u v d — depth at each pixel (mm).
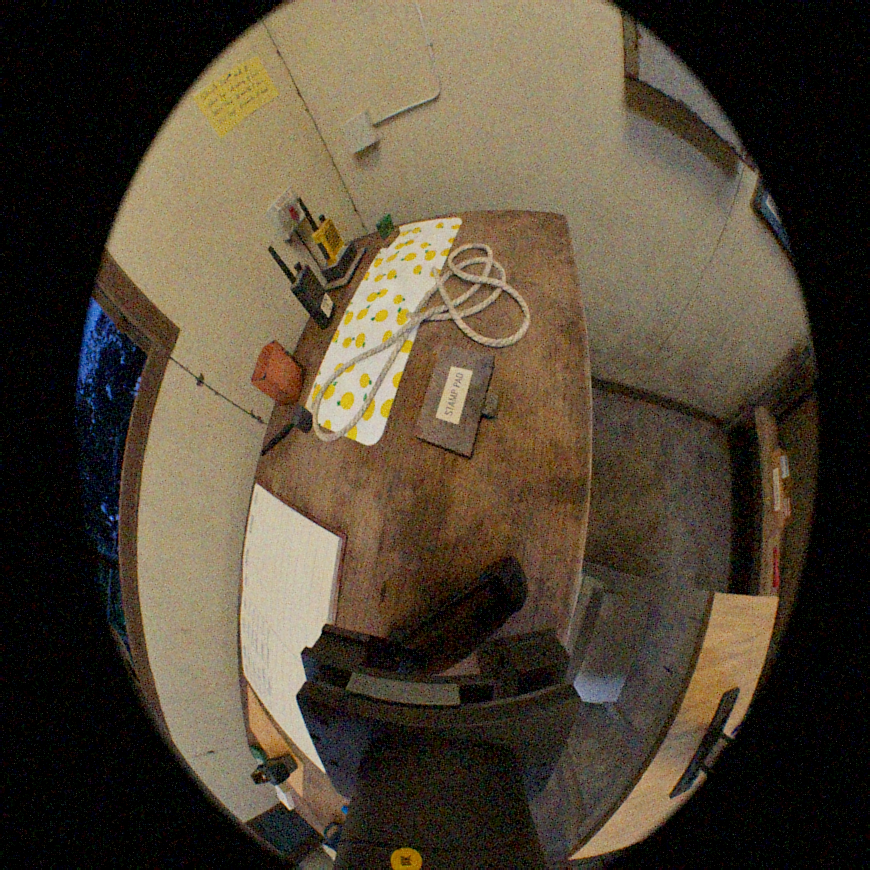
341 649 68
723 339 336
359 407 322
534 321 288
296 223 343
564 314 279
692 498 635
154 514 125
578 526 203
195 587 195
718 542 487
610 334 674
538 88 184
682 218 217
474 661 188
